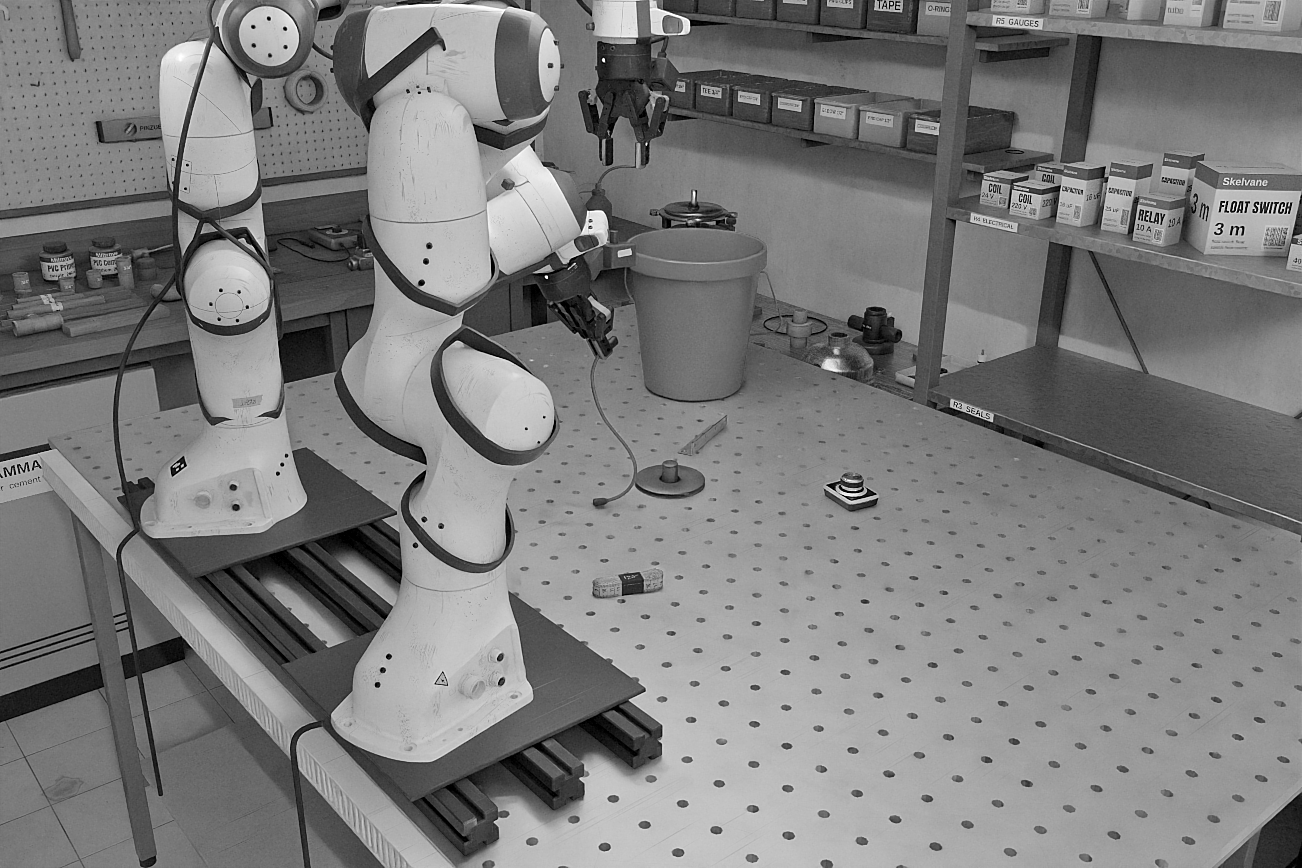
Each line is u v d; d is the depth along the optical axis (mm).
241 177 1559
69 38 2980
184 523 1691
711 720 1383
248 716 2899
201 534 1678
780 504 1893
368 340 1213
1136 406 2334
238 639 1529
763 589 1653
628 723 1309
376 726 1265
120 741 2316
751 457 2056
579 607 1605
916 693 1435
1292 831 2365
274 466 1706
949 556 1745
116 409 1660
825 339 3001
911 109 2759
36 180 3066
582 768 1246
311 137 3481
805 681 1455
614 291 3890
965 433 2162
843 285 3117
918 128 2546
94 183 3154
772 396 2319
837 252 3106
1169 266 1959
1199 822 1235
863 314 3087
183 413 2209
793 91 2884
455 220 1128
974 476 1996
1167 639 1549
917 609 1610
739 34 3193
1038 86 2555
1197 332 2412
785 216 3220
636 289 2253
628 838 1205
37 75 2996
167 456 2035
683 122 3444
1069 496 1931
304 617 1575
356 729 1270
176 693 2981
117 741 2320
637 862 1174
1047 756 1330
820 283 3178
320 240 3375
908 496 1924
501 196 1544
